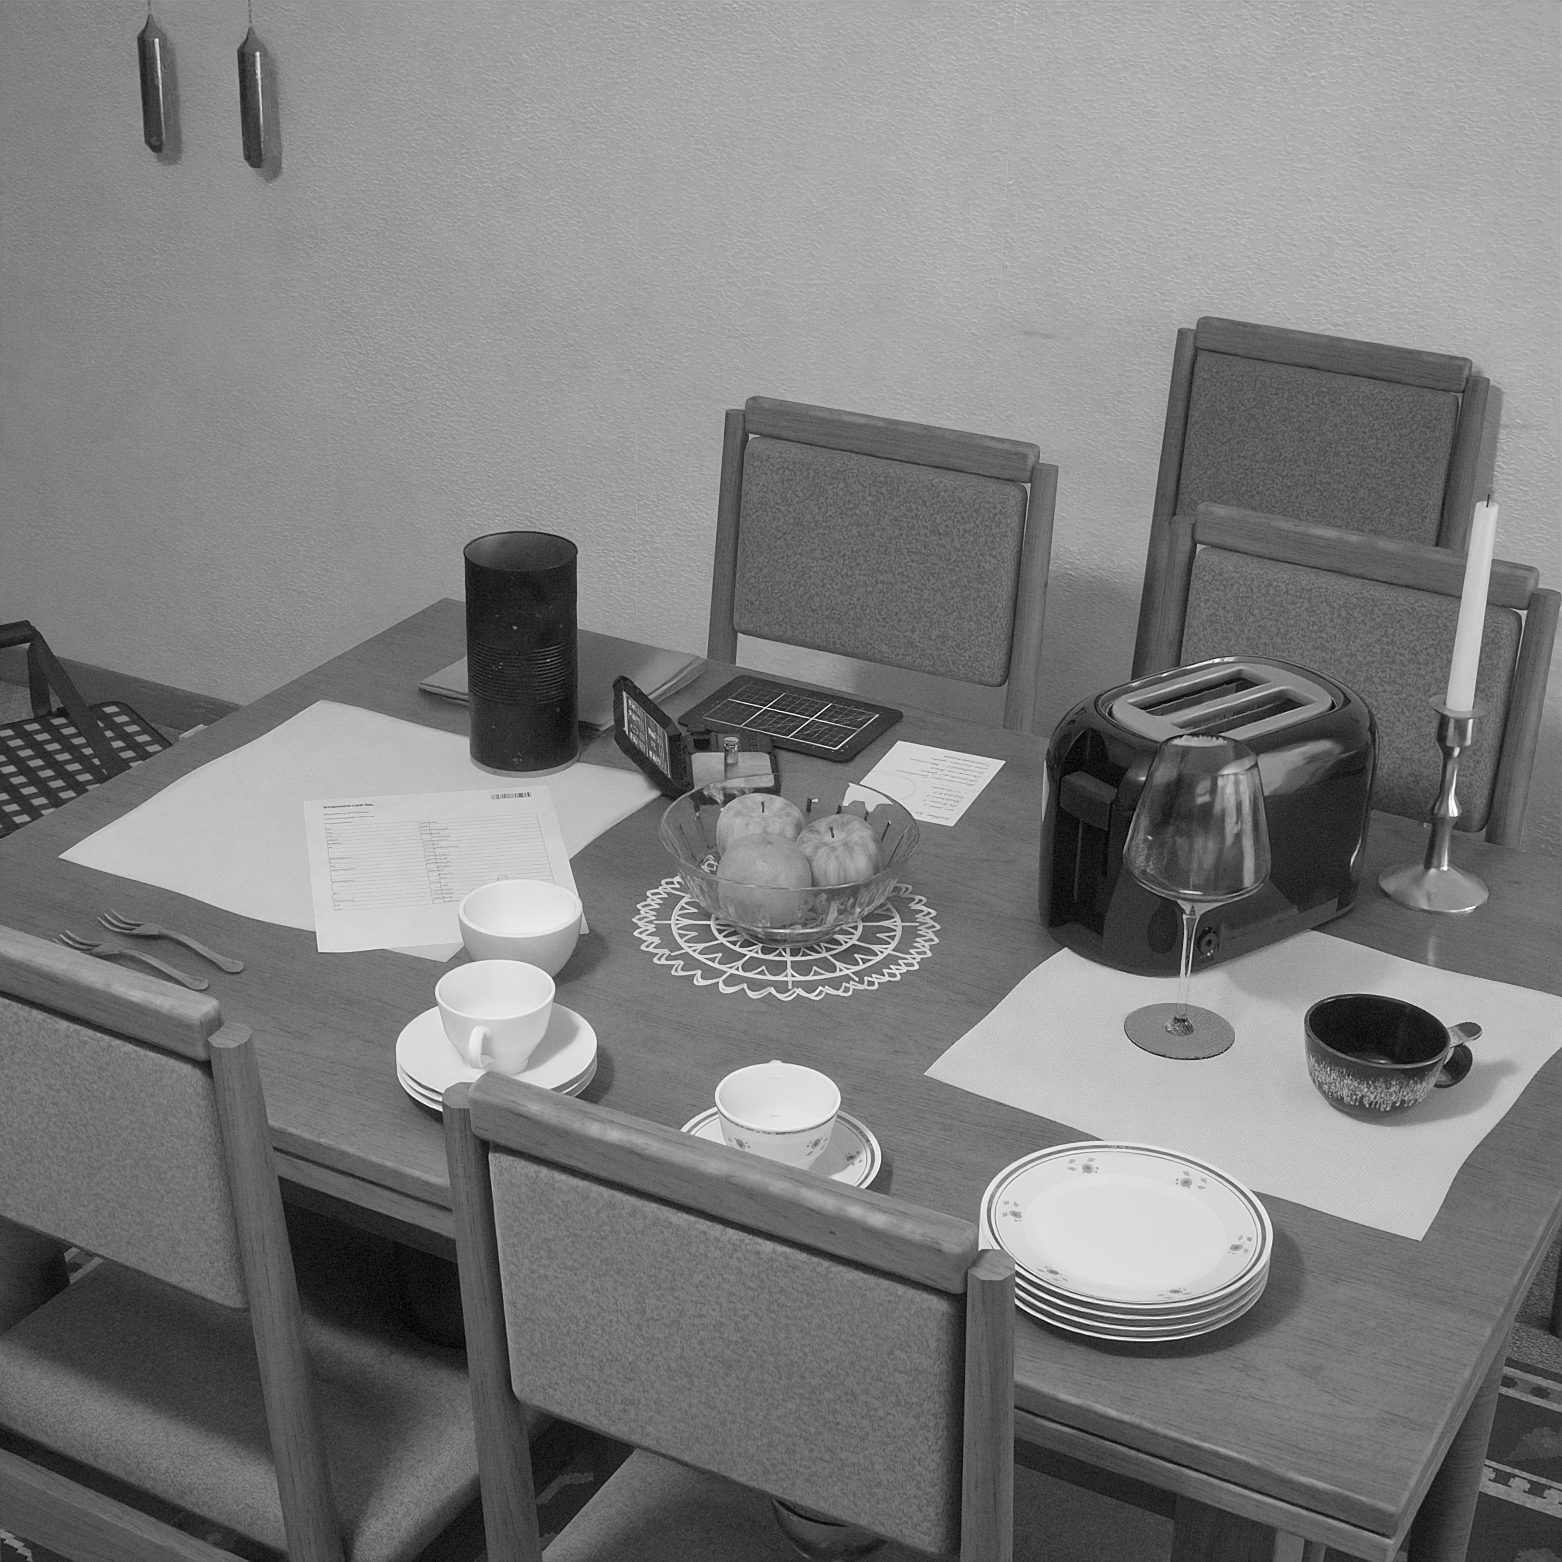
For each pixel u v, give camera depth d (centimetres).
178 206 398.3
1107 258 331.1
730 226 354.9
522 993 197.9
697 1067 200.9
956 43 330.2
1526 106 300.4
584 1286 166.1
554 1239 165.4
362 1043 202.9
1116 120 324.0
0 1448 211.9
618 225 363.1
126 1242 185.3
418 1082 193.0
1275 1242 182.4
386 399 392.9
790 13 339.4
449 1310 213.8
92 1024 176.4
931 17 330.5
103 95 397.4
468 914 211.7
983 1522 158.7
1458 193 307.6
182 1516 241.0
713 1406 165.6
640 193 359.6
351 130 378.3
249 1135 173.2
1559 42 296.2
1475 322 312.2
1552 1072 203.0
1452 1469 248.9
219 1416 207.6
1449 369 308.9
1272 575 256.5
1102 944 217.8
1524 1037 207.4
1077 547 347.8
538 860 230.2
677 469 373.0
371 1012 207.0
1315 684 221.5
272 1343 181.9
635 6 349.6
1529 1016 210.3
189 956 214.2
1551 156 301.1
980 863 232.0
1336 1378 169.2
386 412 393.8
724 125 349.8
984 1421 154.7
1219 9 313.0
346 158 380.5
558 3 354.9
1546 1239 187.9
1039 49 325.4
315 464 403.9
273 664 423.1
